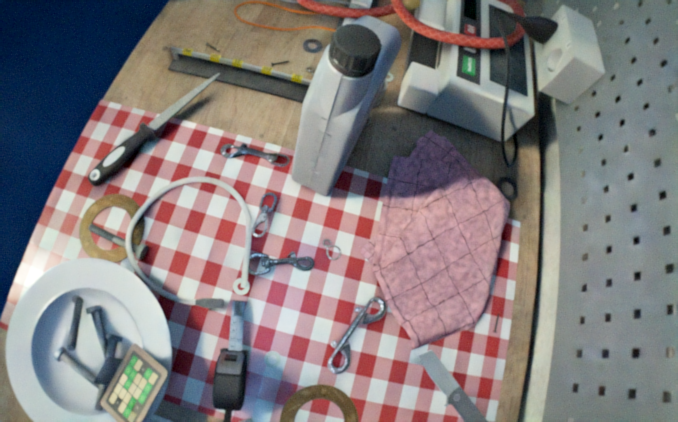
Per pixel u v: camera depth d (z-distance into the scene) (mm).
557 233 529
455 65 488
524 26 454
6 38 1522
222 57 556
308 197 499
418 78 520
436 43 593
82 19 1616
